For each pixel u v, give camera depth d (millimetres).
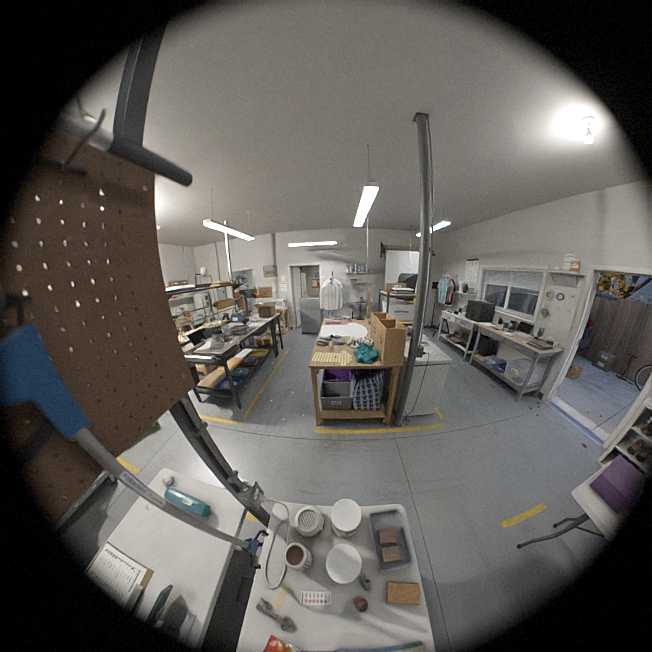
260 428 1710
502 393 1943
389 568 306
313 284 7658
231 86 496
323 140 1133
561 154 572
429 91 558
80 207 78
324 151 1291
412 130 939
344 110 803
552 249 1419
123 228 140
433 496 960
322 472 1257
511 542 476
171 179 156
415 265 4142
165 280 3540
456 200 2080
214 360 1631
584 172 573
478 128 734
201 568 254
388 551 357
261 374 2805
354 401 1769
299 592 249
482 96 471
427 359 1564
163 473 554
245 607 264
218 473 346
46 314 62
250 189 1882
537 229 1584
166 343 233
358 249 4397
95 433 100
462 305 3696
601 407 1056
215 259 4566
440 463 1222
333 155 1358
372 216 3260
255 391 2352
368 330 2390
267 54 357
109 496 593
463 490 941
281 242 4391
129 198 136
